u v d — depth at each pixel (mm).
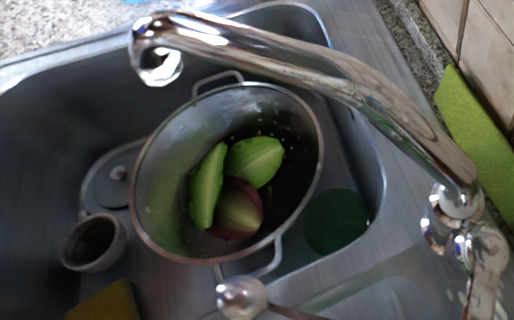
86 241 539
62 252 503
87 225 533
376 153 456
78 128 591
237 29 241
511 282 375
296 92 722
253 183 572
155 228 510
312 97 716
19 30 563
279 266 545
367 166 518
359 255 387
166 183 566
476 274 309
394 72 525
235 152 592
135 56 253
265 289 366
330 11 593
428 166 287
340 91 241
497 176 417
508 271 380
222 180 548
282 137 633
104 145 632
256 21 611
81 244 533
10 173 491
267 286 370
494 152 418
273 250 558
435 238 378
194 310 512
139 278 533
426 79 522
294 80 240
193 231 542
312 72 238
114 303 487
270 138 604
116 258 521
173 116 576
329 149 654
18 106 518
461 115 455
